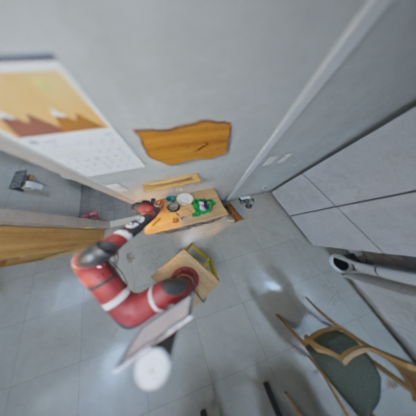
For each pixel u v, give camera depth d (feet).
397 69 1.548
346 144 3.431
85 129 1.284
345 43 1.098
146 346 1.122
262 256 5.379
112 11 0.709
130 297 1.759
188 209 3.707
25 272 4.906
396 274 3.652
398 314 3.829
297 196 5.312
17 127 1.119
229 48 0.980
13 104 0.969
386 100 2.065
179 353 3.938
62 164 1.653
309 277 5.033
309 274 5.084
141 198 3.444
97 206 6.366
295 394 3.595
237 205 6.570
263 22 0.894
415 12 1.057
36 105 1.009
